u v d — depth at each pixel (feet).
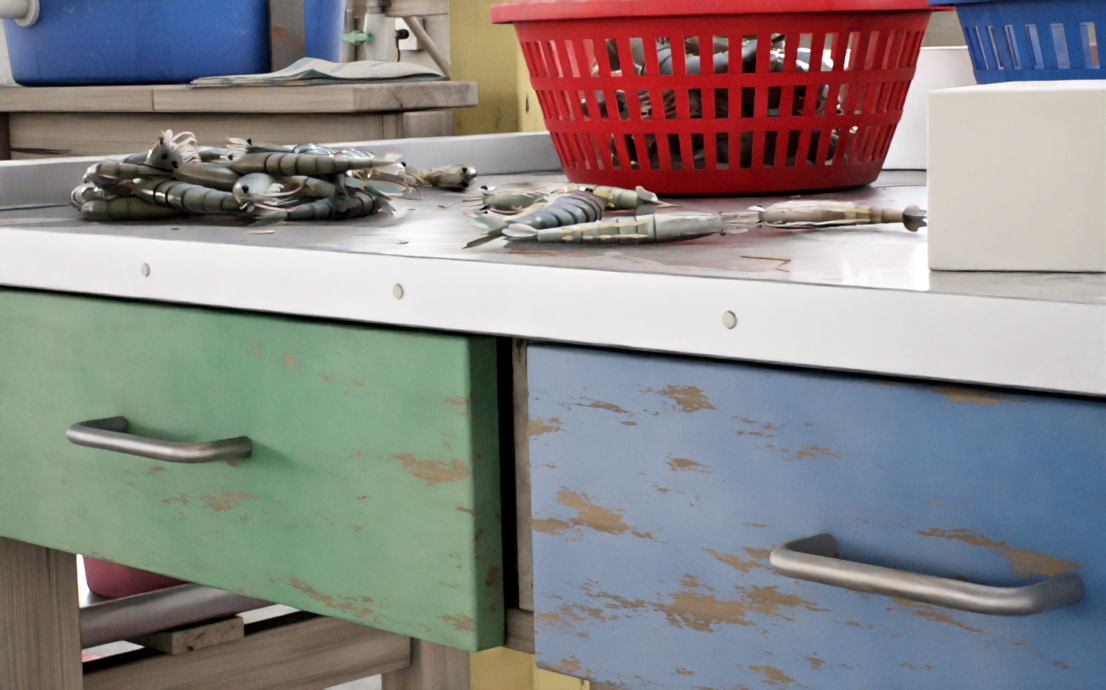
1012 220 2.921
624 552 3.207
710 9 4.301
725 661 3.091
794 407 2.958
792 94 4.425
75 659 4.712
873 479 2.879
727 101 4.628
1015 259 2.925
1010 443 2.726
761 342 2.935
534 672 6.628
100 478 4.144
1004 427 2.730
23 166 4.720
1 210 4.702
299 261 3.601
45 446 4.265
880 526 2.878
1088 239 2.886
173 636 5.136
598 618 3.258
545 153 5.749
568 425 3.261
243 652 5.314
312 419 3.683
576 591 3.285
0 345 4.341
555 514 3.300
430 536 3.503
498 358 5.389
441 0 16.887
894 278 2.888
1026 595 2.614
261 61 6.397
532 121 6.450
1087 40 4.368
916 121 5.288
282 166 4.172
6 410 4.350
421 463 3.501
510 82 6.432
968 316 2.702
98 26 6.293
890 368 2.792
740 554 3.052
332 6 6.611
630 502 3.189
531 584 3.464
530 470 3.329
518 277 3.246
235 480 3.850
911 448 2.831
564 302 3.185
